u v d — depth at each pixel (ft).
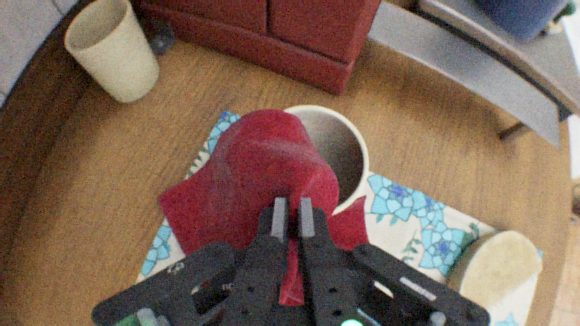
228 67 0.959
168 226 0.776
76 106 0.881
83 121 0.869
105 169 0.820
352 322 0.209
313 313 0.234
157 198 0.768
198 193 0.726
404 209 0.822
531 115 0.695
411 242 0.782
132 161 0.834
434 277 0.761
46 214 0.751
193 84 0.932
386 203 0.831
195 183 0.743
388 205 0.830
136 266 0.732
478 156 0.904
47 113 0.743
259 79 0.948
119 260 0.732
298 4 0.629
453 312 0.220
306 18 0.664
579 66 1.380
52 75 0.704
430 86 0.985
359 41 0.678
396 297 0.272
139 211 0.786
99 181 0.805
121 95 0.851
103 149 0.841
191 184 0.748
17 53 0.543
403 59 1.017
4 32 0.459
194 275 0.286
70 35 0.636
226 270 0.321
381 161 0.877
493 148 0.919
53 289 0.669
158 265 0.737
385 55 1.016
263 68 0.964
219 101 0.915
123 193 0.800
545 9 0.610
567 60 0.833
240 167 0.561
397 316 0.273
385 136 0.905
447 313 0.220
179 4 0.799
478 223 0.820
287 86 0.944
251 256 0.324
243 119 0.615
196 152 0.856
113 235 0.755
